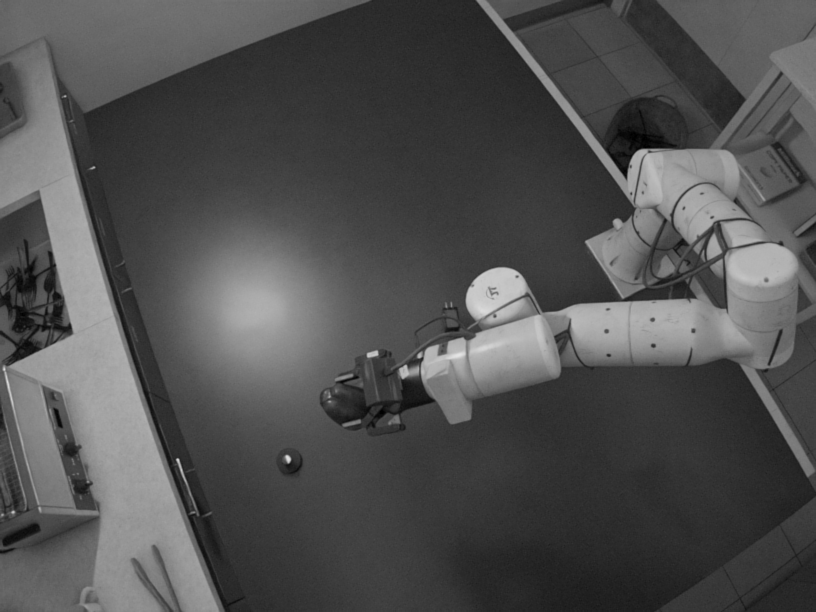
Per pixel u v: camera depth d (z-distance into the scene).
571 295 1.413
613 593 1.167
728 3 2.250
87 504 1.168
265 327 1.386
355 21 1.744
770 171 2.185
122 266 1.786
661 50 2.781
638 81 2.784
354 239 1.469
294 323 1.389
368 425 0.931
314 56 1.692
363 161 1.553
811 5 1.882
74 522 1.153
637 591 1.167
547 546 1.206
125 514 1.218
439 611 1.160
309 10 2.224
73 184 1.526
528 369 0.809
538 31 2.900
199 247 1.463
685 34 2.575
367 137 1.581
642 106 2.569
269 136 1.585
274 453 1.280
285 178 1.535
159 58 2.083
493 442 1.287
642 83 2.779
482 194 1.515
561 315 0.938
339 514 1.233
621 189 1.522
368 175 1.537
